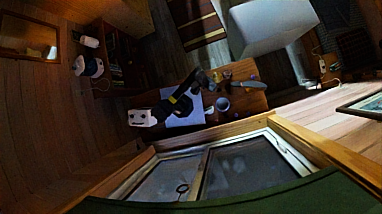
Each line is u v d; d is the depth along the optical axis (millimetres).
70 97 1043
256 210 247
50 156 724
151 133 1284
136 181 769
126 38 1760
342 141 319
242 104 1093
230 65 1090
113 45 1488
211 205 308
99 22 1251
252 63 1049
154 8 2083
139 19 1665
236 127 1002
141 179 791
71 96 1056
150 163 997
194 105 1161
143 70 2114
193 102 1161
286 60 1717
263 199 272
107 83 1263
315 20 864
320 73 1076
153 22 2105
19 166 478
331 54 1023
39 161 626
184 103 1093
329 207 160
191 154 1018
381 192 101
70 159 879
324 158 306
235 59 1776
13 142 490
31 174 537
